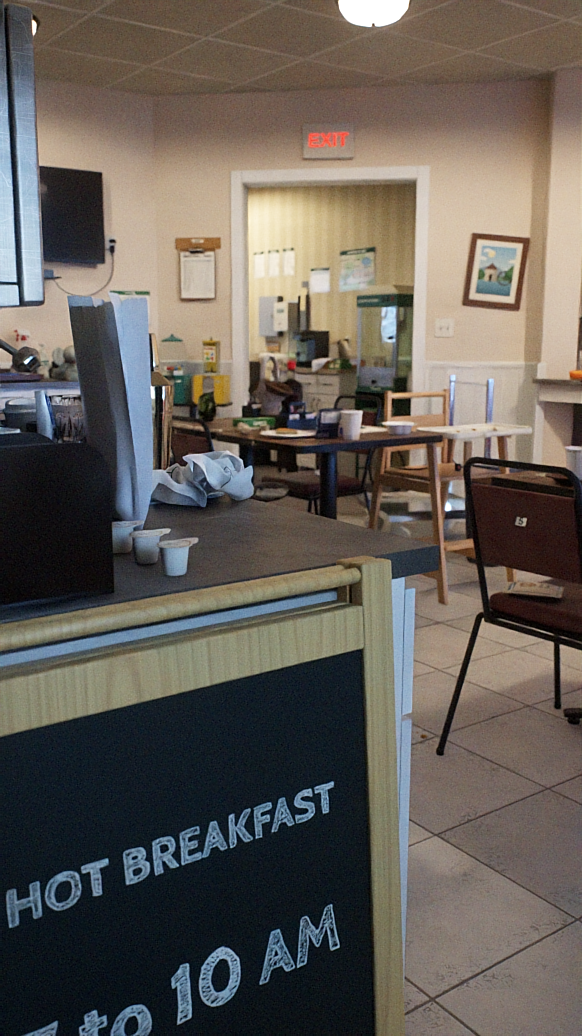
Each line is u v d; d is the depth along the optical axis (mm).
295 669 912
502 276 5661
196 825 860
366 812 981
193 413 5918
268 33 4612
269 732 900
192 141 5825
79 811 792
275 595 888
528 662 3381
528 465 2231
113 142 5715
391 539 1094
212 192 5862
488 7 4245
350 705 957
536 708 2965
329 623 925
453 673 3269
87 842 798
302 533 1127
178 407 6147
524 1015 1619
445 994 1671
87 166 5644
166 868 845
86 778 793
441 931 1848
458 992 1676
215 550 1036
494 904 1937
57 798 779
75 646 822
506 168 5559
